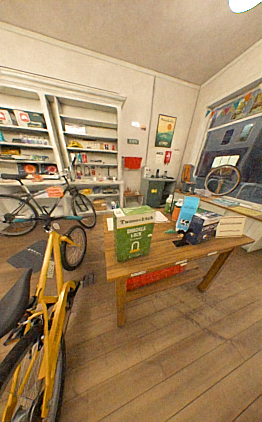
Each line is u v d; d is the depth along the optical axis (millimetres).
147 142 2451
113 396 514
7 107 1473
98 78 1774
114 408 489
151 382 551
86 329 720
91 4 1143
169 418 474
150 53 1616
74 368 581
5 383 327
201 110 2264
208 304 876
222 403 507
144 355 629
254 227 1361
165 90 2104
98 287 970
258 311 843
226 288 998
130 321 764
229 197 2038
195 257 515
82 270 1120
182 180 2485
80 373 568
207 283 893
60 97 1610
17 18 1275
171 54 1620
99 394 517
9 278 1018
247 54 1536
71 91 1556
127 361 607
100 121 1828
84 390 525
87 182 1958
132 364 599
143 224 409
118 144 2062
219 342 685
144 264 457
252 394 530
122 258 459
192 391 532
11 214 1430
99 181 2061
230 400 514
